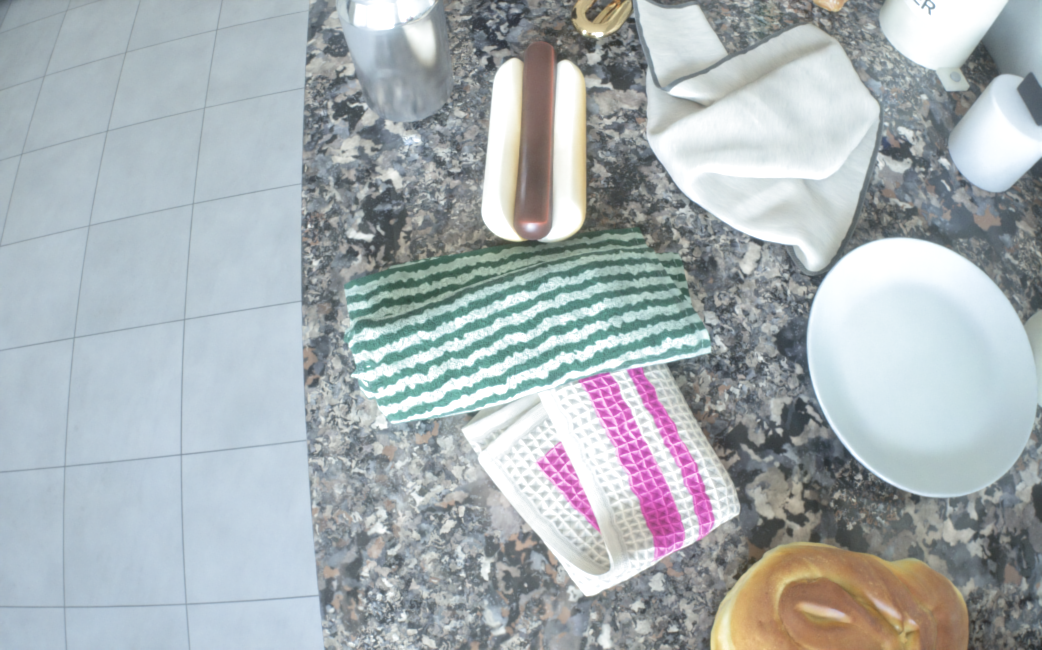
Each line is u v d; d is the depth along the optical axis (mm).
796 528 353
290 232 1430
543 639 332
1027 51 456
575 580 330
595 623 335
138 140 1542
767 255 419
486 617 337
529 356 353
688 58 478
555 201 388
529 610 338
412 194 436
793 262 417
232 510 1198
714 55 480
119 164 1514
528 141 406
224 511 1197
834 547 334
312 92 472
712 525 332
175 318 1351
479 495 362
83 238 1432
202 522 1187
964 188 442
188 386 1293
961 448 361
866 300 399
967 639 299
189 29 1694
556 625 335
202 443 1247
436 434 375
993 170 422
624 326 355
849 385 378
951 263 397
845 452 369
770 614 293
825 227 413
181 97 1593
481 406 360
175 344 1328
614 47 487
